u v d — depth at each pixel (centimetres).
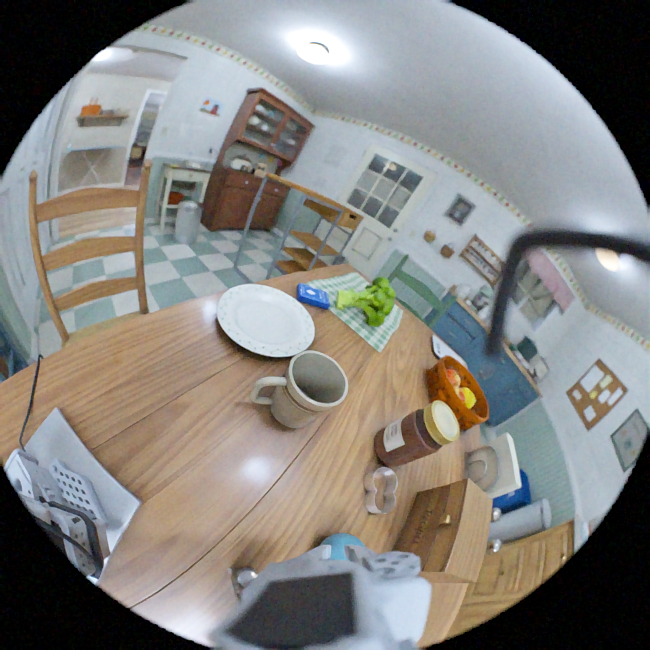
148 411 17.2
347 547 7.4
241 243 163.5
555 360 135.3
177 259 149.5
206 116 118.2
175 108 85.7
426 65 40.7
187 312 31.3
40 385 7.3
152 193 144.7
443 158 159.6
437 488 21.1
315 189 259.3
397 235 230.6
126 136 138.6
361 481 23.1
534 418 123.8
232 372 28.0
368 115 161.8
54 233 62.5
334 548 11.4
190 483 14.1
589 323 91.5
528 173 73.9
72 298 27.9
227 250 201.8
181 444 16.9
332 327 49.8
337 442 27.0
